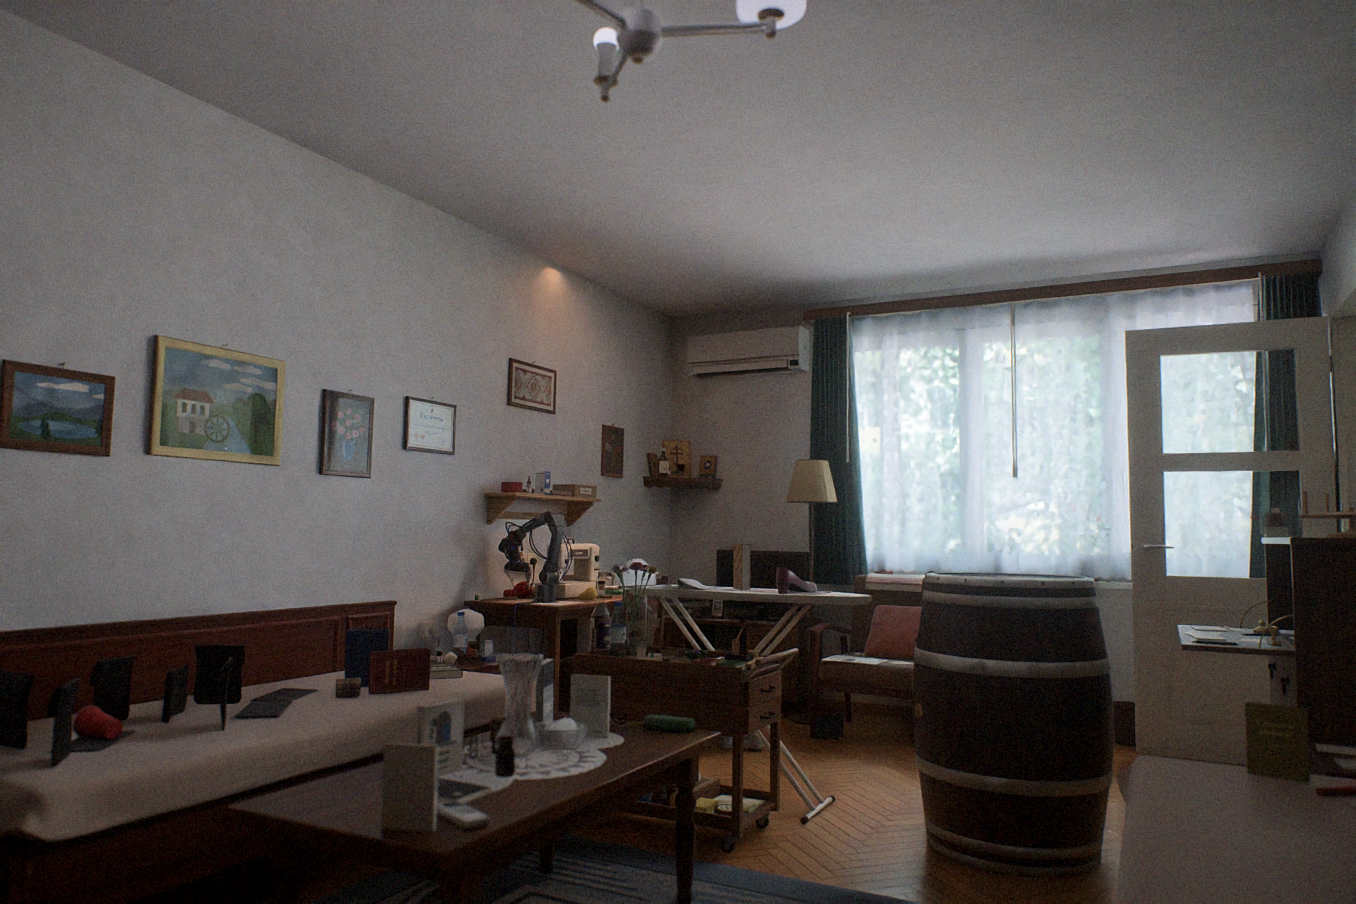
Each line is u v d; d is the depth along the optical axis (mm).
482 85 3204
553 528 4476
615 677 3414
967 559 5425
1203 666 4625
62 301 2906
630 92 3238
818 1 2668
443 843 1801
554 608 4270
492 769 2363
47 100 2881
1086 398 5174
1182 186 4018
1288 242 4745
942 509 5500
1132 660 5110
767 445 6200
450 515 4475
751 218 4512
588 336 5611
